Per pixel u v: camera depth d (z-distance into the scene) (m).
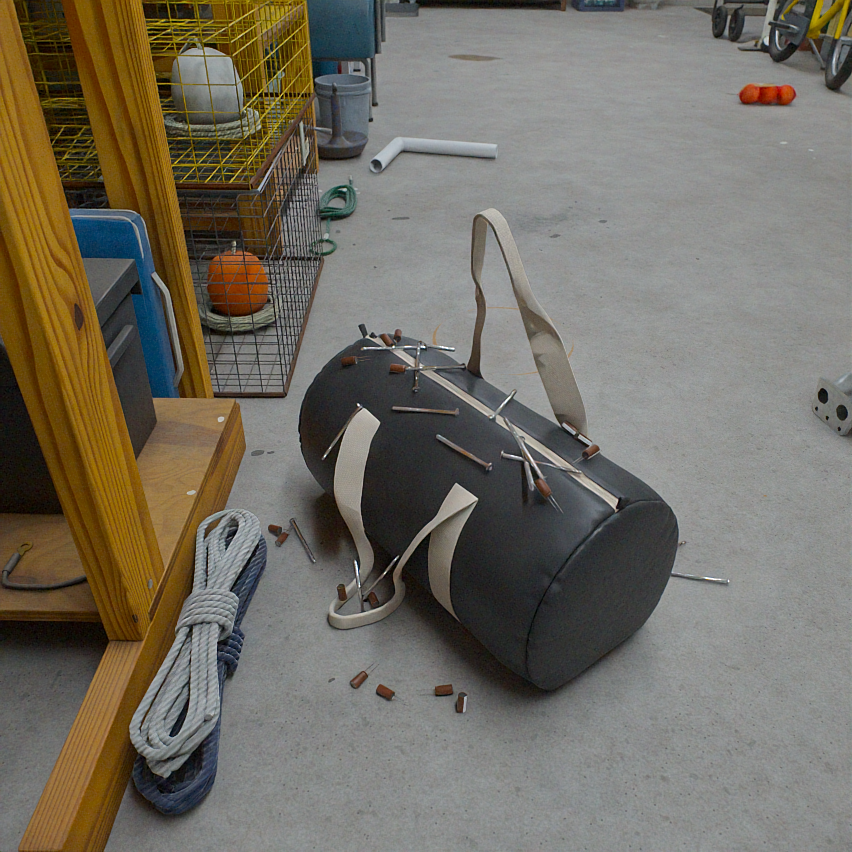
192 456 1.049
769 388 1.412
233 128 1.329
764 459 1.236
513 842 0.736
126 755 0.773
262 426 1.295
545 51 4.280
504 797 0.772
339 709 0.853
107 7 0.957
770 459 1.236
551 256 1.905
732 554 1.058
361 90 2.651
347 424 0.967
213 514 1.018
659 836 0.742
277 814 0.756
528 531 0.779
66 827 0.655
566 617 0.773
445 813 0.758
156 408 1.143
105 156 1.062
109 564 0.748
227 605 0.866
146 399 1.062
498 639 0.811
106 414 0.714
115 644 0.812
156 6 1.553
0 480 0.916
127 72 1.000
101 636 0.931
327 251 1.892
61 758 0.706
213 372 1.436
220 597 0.869
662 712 0.854
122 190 1.089
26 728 0.829
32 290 0.582
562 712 0.853
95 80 1.006
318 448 1.018
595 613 0.805
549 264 1.865
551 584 0.754
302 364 1.464
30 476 0.912
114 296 0.925
